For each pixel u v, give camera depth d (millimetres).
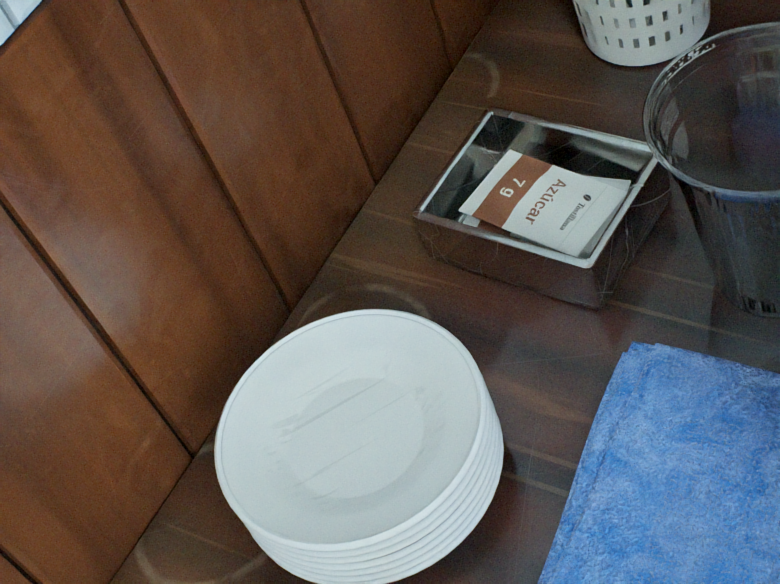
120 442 582
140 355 580
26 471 537
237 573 584
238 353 642
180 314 596
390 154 720
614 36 700
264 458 564
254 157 615
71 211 522
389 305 657
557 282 619
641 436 560
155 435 602
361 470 554
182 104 565
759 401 556
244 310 638
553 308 629
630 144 635
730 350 589
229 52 582
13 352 514
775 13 714
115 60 523
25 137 493
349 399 579
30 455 536
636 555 528
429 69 733
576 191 638
